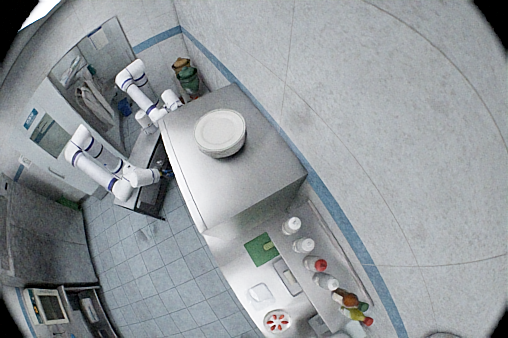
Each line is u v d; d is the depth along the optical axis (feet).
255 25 1.265
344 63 0.810
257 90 2.100
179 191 7.348
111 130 7.372
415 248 0.870
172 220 6.876
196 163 2.126
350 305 1.460
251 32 1.397
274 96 1.811
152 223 6.814
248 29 1.400
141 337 4.678
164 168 6.843
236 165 2.104
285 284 3.539
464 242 0.434
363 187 1.244
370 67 0.673
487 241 0.255
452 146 0.437
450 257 0.544
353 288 1.984
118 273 5.856
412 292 0.953
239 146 2.096
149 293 5.643
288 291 3.415
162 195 6.602
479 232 0.324
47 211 3.779
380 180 1.033
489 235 0.246
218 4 1.478
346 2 0.491
